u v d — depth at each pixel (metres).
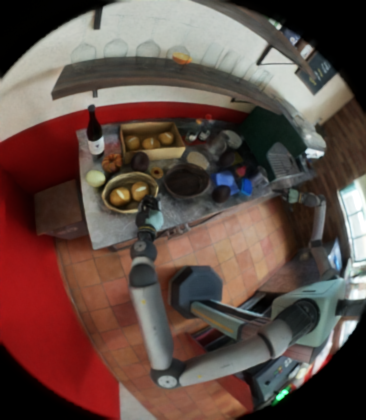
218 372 0.197
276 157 1.052
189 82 0.361
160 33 0.288
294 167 1.134
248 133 0.942
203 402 0.887
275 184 1.021
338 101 0.661
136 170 0.665
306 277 1.158
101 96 0.509
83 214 1.003
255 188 0.923
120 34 0.250
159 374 0.207
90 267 1.281
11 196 0.588
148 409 0.718
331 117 0.983
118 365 0.969
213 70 0.481
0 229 0.435
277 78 0.560
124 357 1.031
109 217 0.622
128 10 0.156
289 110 0.661
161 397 0.862
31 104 0.332
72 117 0.536
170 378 0.197
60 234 0.985
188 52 0.404
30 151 0.549
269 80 0.587
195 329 1.335
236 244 1.793
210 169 0.855
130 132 0.760
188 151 0.853
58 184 0.960
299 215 2.051
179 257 1.558
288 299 0.361
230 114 0.908
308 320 0.204
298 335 0.189
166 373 0.207
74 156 0.796
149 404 0.769
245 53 0.406
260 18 0.109
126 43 0.299
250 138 0.943
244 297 1.598
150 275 0.341
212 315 0.840
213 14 0.204
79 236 1.308
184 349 1.220
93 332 1.055
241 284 1.644
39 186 0.850
